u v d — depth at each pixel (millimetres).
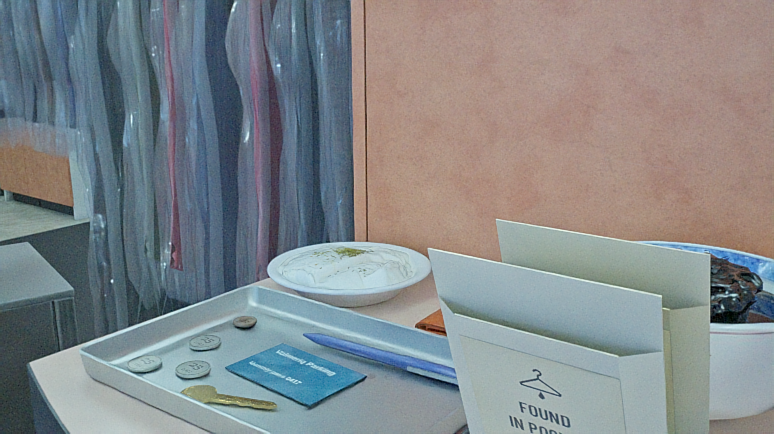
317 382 505
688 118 569
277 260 701
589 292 244
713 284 459
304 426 453
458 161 703
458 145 699
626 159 605
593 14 598
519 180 667
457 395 491
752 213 555
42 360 552
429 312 642
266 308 637
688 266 273
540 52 631
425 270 670
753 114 541
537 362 266
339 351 558
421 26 698
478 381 293
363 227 791
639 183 602
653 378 245
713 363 416
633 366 243
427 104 711
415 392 495
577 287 246
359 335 579
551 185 649
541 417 283
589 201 631
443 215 725
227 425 431
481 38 663
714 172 566
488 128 676
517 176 668
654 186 595
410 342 553
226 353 556
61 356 559
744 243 563
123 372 485
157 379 515
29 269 2167
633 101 592
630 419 256
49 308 1977
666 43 568
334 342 555
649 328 238
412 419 461
